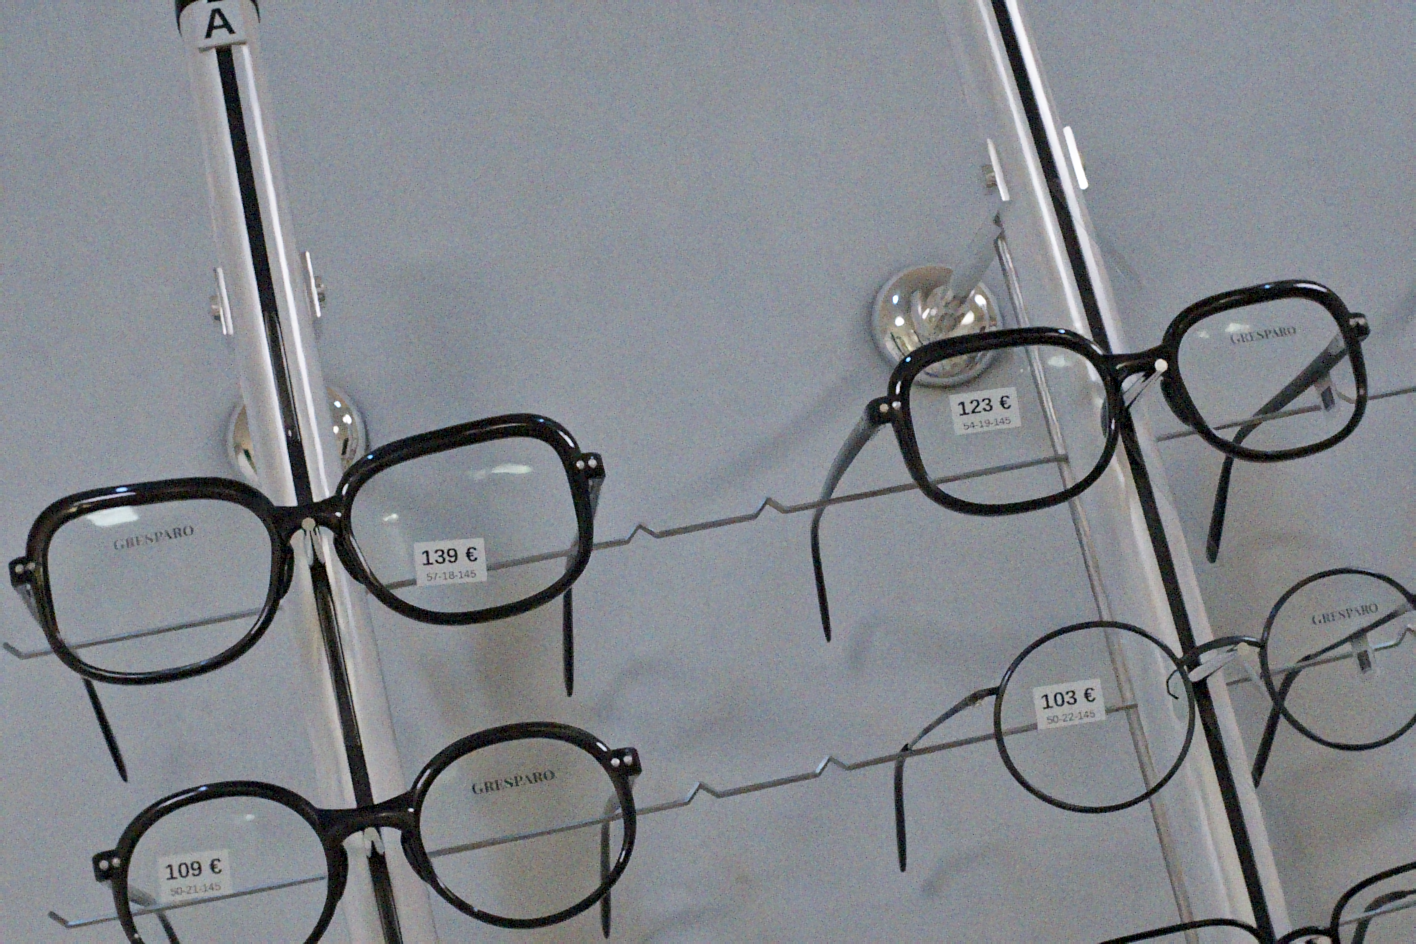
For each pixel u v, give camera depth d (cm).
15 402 70.8
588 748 53.2
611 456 72.6
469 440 54.9
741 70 77.0
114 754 65.1
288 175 74.0
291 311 57.8
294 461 56.7
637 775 53.7
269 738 68.8
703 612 71.6
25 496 70.0
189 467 70.9
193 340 72.0
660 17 77.3
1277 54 79.9
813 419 73.8
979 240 67.4
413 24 76.1
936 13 78.6
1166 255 77.0
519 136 75.4
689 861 69.3
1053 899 70.3
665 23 77.2
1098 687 55.0
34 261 72.1
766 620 71.7
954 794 70.9
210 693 69.0
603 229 74.8
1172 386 57.7
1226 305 58.3
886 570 72.7
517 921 52.0
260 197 58.4
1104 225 77.0
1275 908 56.4
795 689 71.2
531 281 74.0
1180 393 57.6
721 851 69.5
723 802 69.9
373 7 76.1
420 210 74.2
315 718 55.1
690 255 74.9
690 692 70.8
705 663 71.1
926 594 72.6
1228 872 56.5
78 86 74.0
